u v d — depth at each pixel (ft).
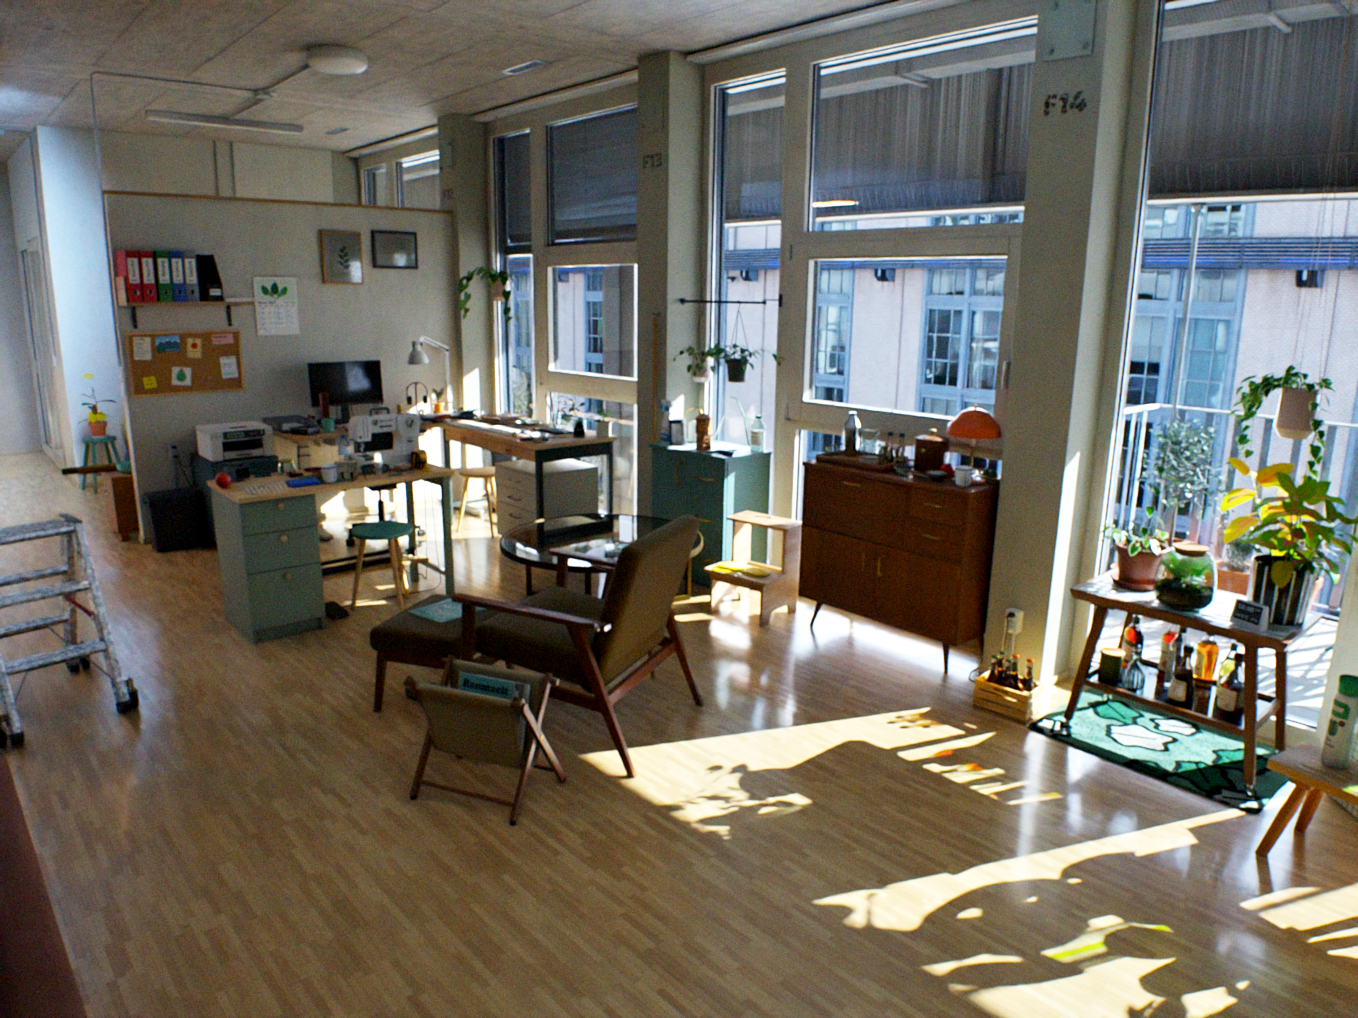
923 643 14.797
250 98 20.635
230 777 10.292
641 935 7.876
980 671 13.614
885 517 13.853
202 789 10.015
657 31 15.441
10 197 29.355
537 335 22.770
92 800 9.694
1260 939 7.771
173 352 19.491
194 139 25.787
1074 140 11.406
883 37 14.216
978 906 8.292
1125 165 11.808
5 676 10.705
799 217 16.049
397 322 22.892
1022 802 10.065
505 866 8.815
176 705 12.065
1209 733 11.615
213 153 26.205
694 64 17.023
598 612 11.969
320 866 8.719
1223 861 8.930
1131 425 17.406
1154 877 8.693
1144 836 9.389
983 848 9.200
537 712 9.844
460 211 23.157
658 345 18.048
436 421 21.788
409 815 9.649
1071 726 11.824
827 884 8.616
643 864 8.895
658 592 11.243
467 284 22.652
